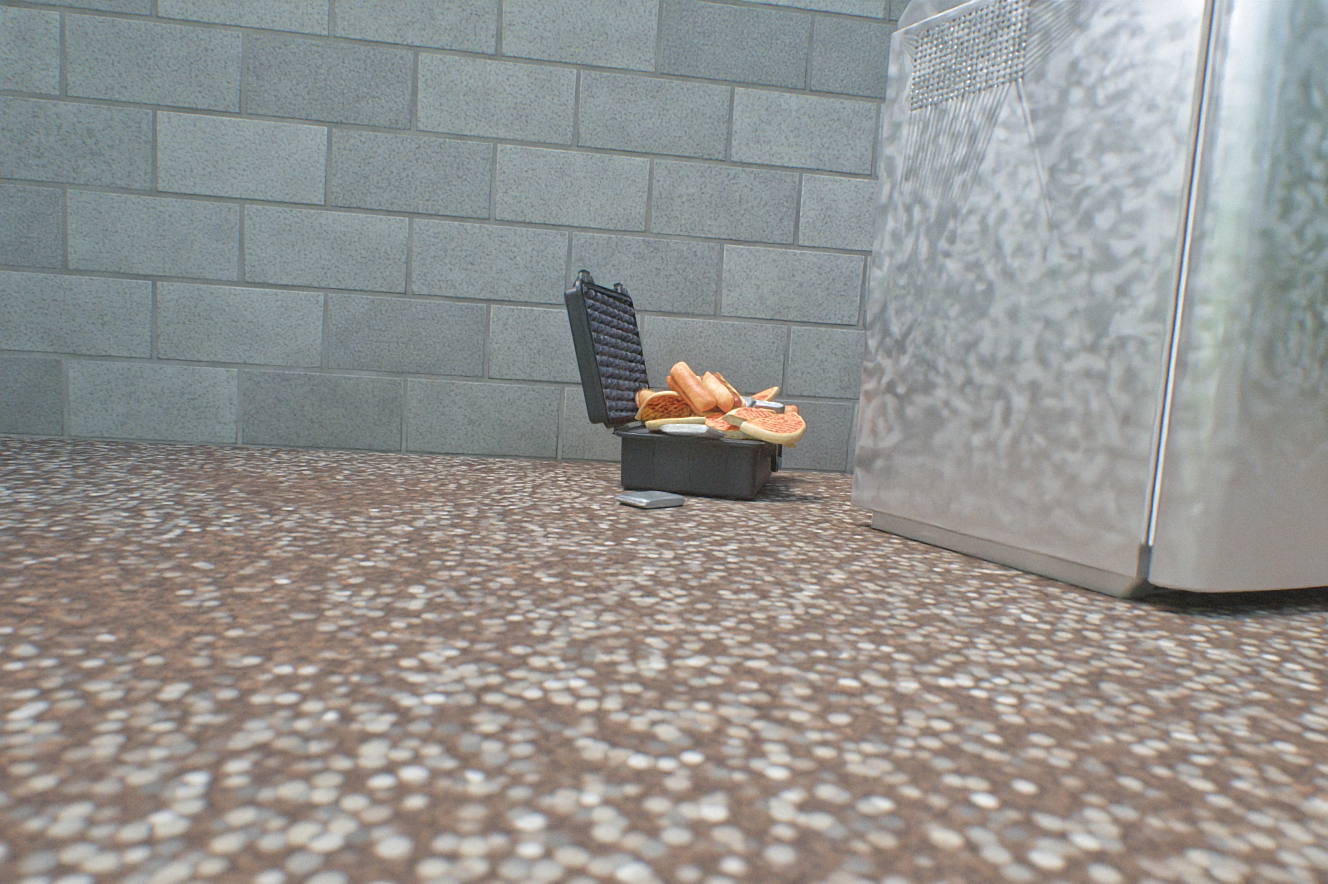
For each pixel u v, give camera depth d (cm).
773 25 230.3
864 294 242.2
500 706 70.8
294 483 172.3
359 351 224.8
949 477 143.0
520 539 134.0
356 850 49.5
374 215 221.6
